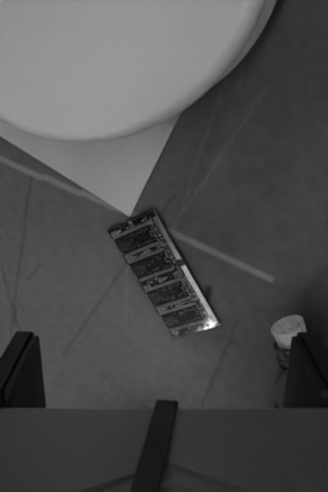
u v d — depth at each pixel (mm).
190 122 223
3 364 146
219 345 274
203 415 104
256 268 245
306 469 87
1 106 193
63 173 256
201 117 221
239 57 187
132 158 240
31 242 286
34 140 253
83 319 300
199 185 236
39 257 289
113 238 263
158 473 82
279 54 197
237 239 242
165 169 238
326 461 89
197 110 220
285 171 219
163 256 258
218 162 228
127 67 170
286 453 92
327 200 218
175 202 244
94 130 184
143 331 288
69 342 313
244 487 83
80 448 93
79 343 310
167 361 292
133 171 243
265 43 197
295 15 188
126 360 303
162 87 169
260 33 188
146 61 167
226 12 152
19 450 92
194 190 238
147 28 162
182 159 233
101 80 175
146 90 171
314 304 243
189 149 229
